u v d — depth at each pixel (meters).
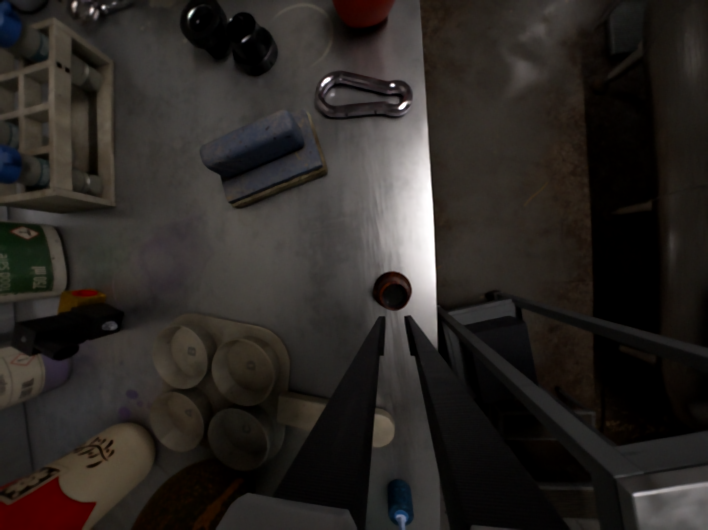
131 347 0.212
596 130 0.942
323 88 0.173
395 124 0.175
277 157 0.168
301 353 0.190
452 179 1.026
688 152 0.550
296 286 0.189
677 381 0.603
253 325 0.193
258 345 0.175
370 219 0.180
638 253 0.934
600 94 0.935
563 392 0.947
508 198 0.998
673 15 0.553
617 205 0.940
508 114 0.987
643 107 0.915
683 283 0.580
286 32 0.185
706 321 0.530
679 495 0.169
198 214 0.199
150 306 0.208
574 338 0.977
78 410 0.224
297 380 0.191
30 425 0.235
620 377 0.955
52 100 0.164
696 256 0.547
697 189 0.537
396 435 0.182
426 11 1.018
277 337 0.189
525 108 0.977
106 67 0.204
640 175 0.925
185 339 0.198
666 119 0.599
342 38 0.179
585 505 0.638
